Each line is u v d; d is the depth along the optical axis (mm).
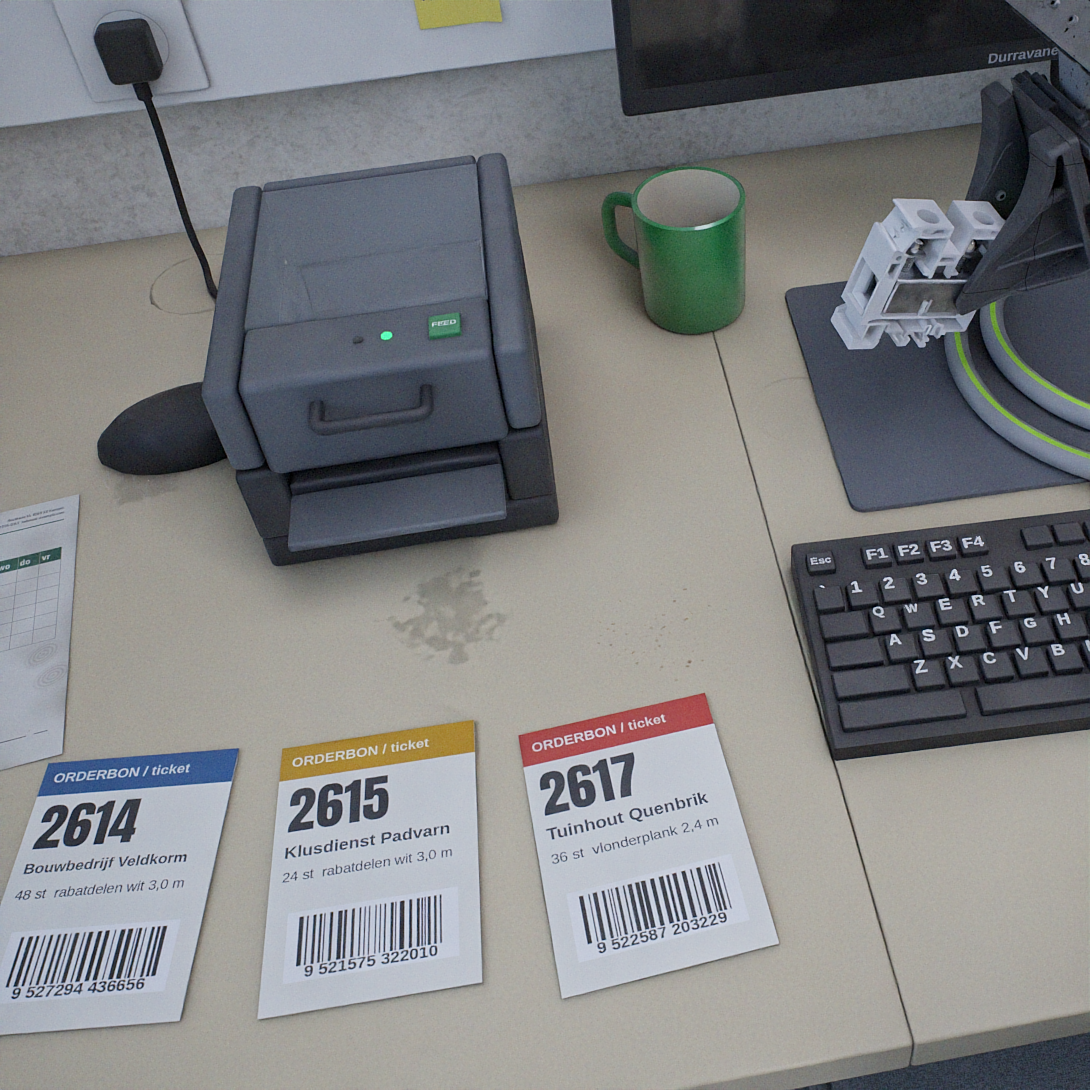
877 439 855
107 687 751
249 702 738
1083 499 812
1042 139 688
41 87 935
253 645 767
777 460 852
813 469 845
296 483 760
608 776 688
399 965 621
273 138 1044
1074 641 717
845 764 688
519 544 812
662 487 841
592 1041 593
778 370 916
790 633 751
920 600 738
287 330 737
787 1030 591
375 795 688
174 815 686
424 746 708
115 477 877
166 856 669
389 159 1074
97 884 660
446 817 676
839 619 729
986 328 907
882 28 836
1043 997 595
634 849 657
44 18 902
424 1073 587
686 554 799
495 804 682
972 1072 840
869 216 1044
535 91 1052
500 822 675
